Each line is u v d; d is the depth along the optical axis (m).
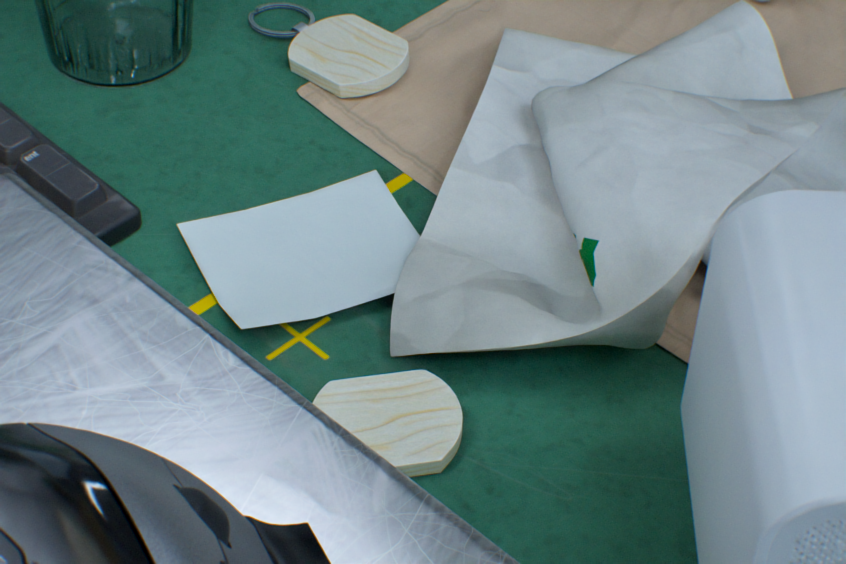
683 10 0.720
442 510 0.381
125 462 0.302
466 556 0.371
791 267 0.441
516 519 0.518
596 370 0.565
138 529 0.278
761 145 0.582
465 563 0.370
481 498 0.523
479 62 0.688
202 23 0.702
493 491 0.525
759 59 0.648
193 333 0.418
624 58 0.674
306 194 0.622
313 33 0.686
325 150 0.644
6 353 0.411
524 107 0.639
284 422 0.398
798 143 0.590
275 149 0.644
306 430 0.396
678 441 0.543
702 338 0.489
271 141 0.647
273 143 0.646
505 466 0.533
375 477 0.387
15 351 0.411
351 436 0.397
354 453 0.392
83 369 0.408
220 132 0.650
